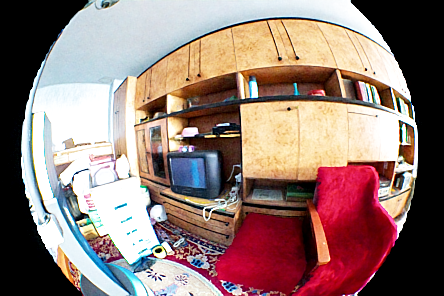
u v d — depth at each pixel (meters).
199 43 1.014
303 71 0.749
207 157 1.092
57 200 0.106
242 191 1.067
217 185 1.156
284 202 0.941
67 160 0.992
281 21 0.598
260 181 1.360
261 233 0.695
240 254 0.540
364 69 0.328
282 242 0.567
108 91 1.976
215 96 1.462
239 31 0.808
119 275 0.289
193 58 1.074
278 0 0.475
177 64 1.180
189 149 1.225
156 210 1.374
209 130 1.568
